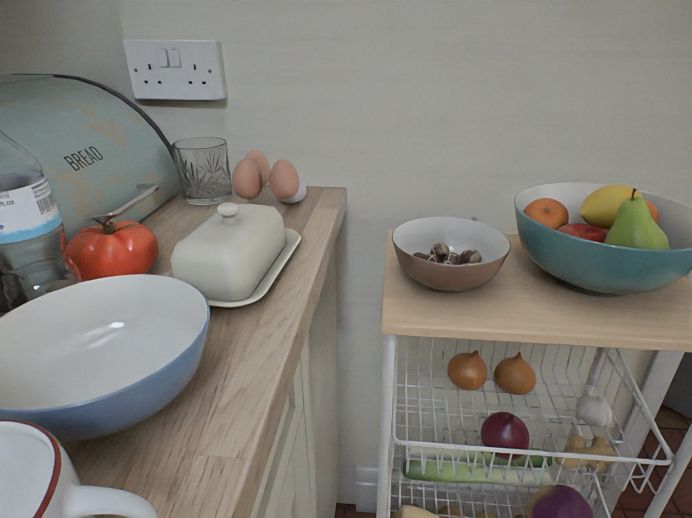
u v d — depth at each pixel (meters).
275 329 0.419
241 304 0.430
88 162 0.559
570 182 0.686
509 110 0.710
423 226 0.654
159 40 0.677
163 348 0.371
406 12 0.659
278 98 0.733
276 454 0.471
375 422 1.068
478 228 0.639
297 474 0.560
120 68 0.733
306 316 0.463
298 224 0.641
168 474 0.283
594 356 0.856
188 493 0.272
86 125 0.595
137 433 0.312
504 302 0.571
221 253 0.433
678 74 0.665
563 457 0.616
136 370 0.353
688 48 0.648
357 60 0.695
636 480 1.294
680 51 0.651
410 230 0.643
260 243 0.478
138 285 0.380
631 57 0.660
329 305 0.784
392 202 0.801
